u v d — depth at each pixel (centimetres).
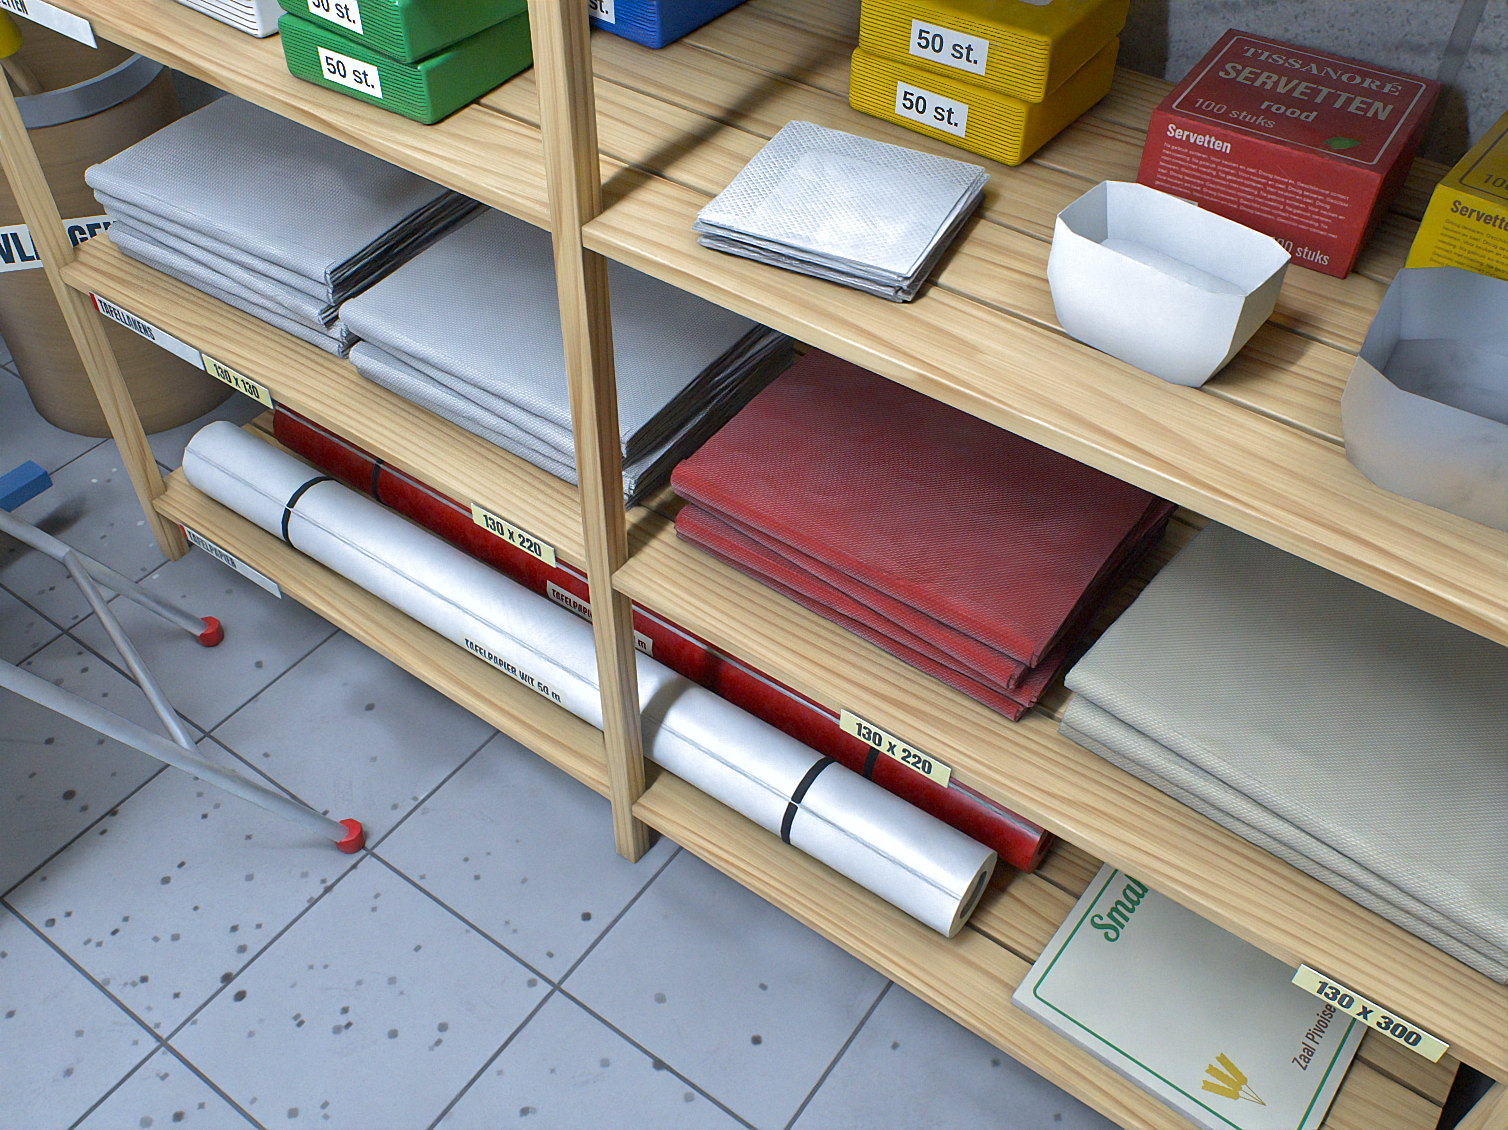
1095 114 119.2
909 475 128.7
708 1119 146.5
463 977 157.6
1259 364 94.5
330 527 178.1
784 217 101.7
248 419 226.2
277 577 184.6
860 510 125.2
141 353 213.2
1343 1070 137.1
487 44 117.4
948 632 118.4
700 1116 146.8
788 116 118.1
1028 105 108.8
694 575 132.8
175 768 177.4
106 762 178.0
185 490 196.4
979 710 121.7
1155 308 89.5
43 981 156.7
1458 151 113.9
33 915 162.5
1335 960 105.1
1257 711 112.6
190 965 158.3
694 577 132.6
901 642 123.0
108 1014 154.0
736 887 166.2
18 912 162.9
